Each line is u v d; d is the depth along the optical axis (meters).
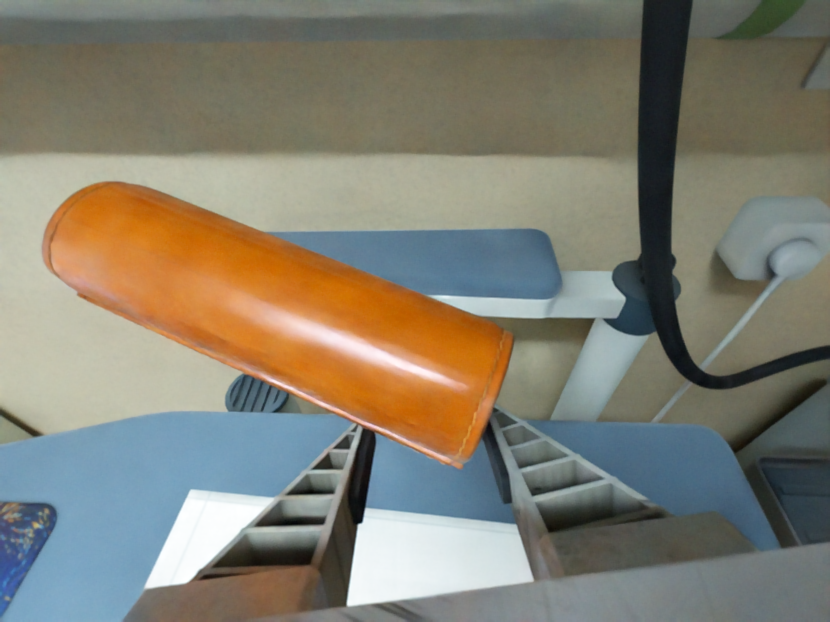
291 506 0.081
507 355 0.083
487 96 0.379
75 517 0.405
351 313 0.084
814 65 0.349
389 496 0.414
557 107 0.384
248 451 0.449
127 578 0.368
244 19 0.252
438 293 0.387
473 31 0.260
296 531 0.071
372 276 0.096
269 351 0.085
